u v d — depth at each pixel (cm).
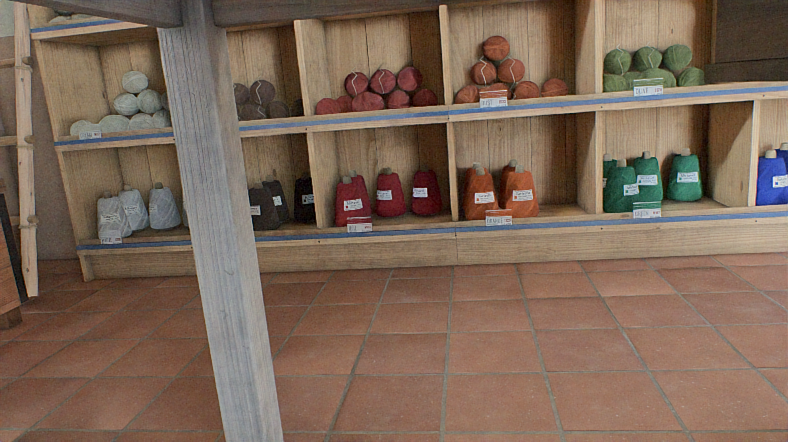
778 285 159.6
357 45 218.7
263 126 192.5
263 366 74.9
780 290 156.3
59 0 43.5
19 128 199.0
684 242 190.3
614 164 204.9
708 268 177.8
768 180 184.2
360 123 188.1
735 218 180.1
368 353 139.5
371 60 219.3
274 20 64.5
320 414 114.4
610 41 207.0
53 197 251.9
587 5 184.2
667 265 183.8
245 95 220.6
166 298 192.4
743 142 182.8
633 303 155.9
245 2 64.1
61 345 159.8
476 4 204.9
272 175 235.2
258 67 225.4
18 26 200.5
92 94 226.6
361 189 219.5
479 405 112.9
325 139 211.7
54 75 205.7
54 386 135.4
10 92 242.8
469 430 105.1
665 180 216.0
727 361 121.2
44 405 126.6
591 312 152.5
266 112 220.3
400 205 218.7
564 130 216.4
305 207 223.1
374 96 194.4
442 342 142.2
